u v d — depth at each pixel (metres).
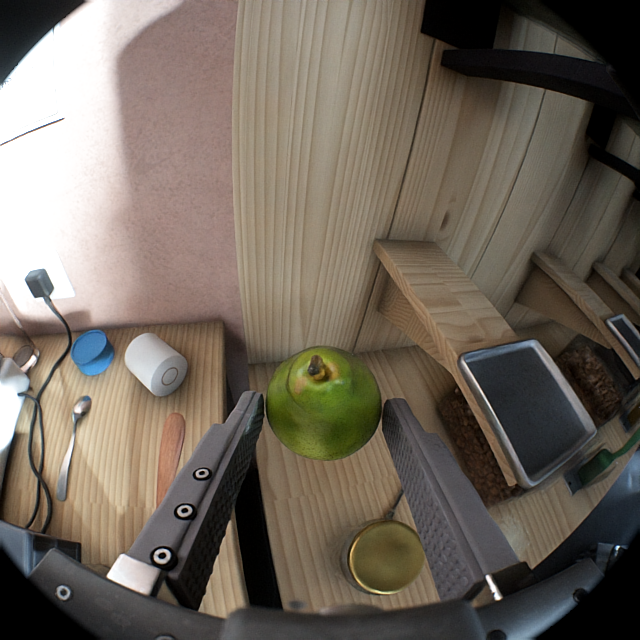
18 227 0.218
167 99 0.196
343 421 0.130
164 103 0.198
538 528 0.277
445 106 0.234
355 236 0.343
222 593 0.165
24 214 0.212
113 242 0.287
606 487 0.302
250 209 0.288
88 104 0.167
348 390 0.119
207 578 0.056
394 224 0.341
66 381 0.293
